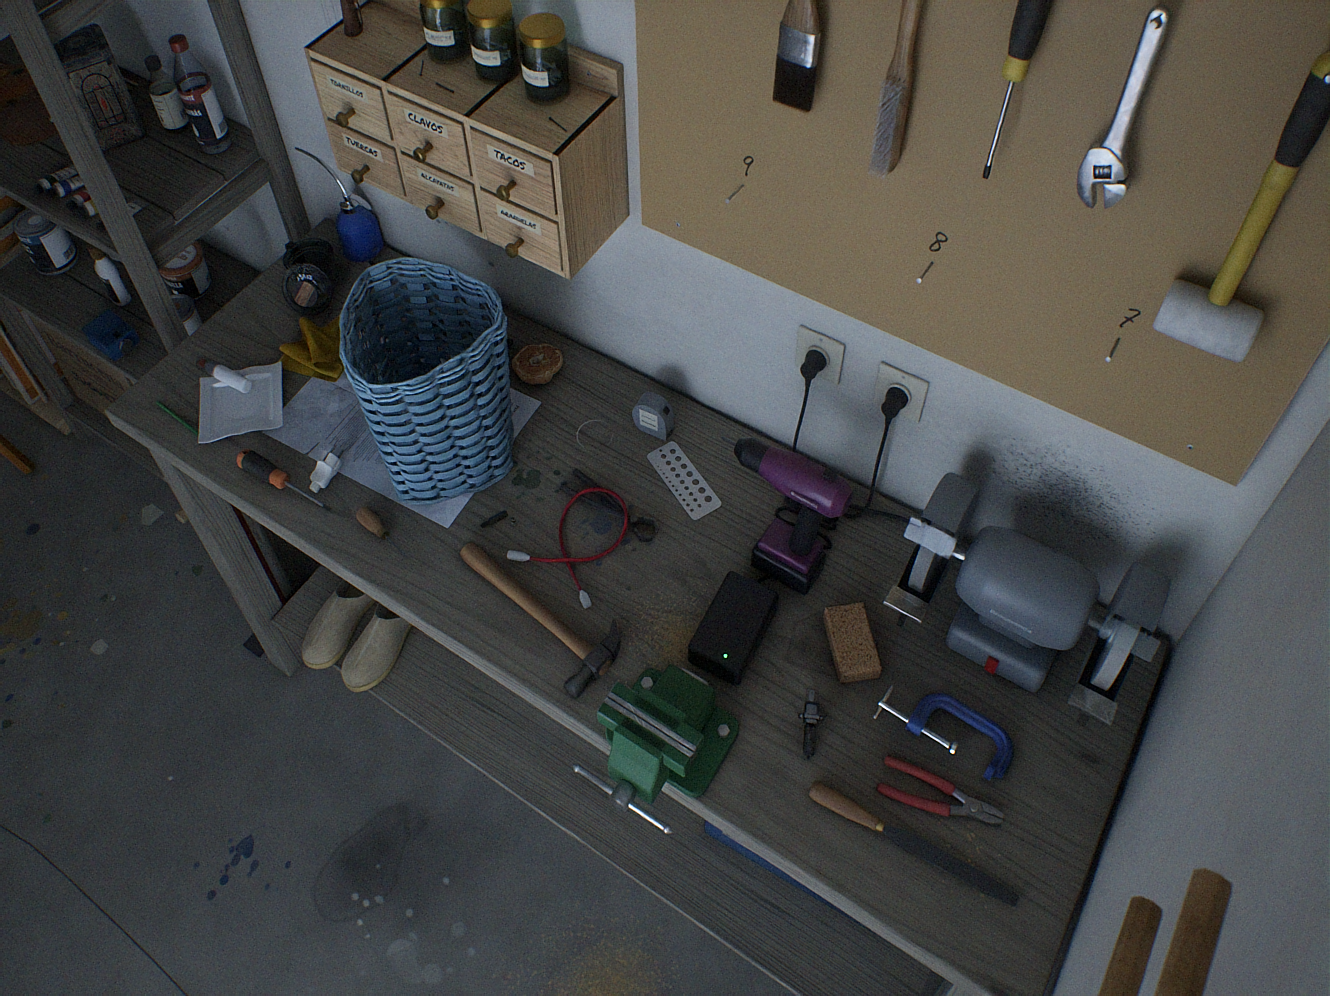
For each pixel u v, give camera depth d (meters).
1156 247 1.183
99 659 2.639
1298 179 1.050
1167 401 1.304
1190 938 0.630
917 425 1.624
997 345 1.398
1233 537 1.418
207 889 2.304
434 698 2.308
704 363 1.824
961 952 1.346
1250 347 1.133
